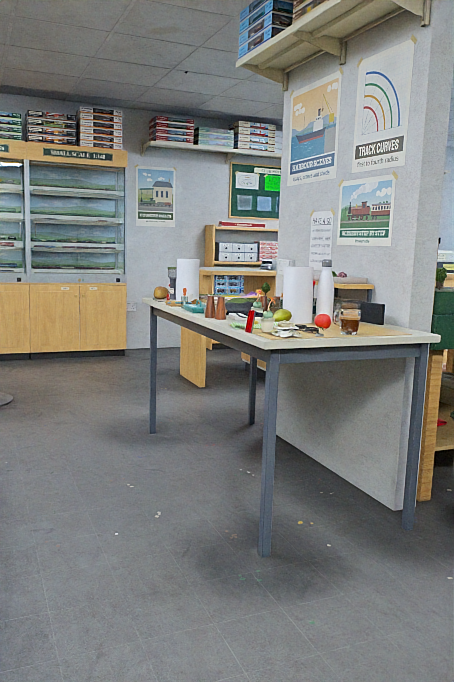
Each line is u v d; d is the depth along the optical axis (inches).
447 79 93.07
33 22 145.78
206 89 203.53
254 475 116.72
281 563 84.60
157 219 246.72
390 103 99.96
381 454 105.31
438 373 103.77
